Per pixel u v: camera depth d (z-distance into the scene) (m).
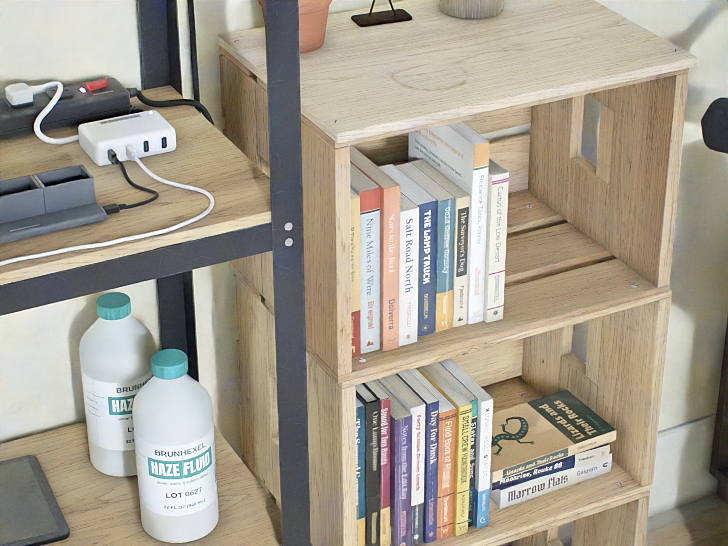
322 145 1.823
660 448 2.713
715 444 2.755
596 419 2.275
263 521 1.994
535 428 2.257
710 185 2.537
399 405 2.061
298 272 1.781
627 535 2.310
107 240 1.682
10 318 2.087
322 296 1.919
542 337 2.404
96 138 1.824
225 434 2.319
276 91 1.674
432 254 1.962
